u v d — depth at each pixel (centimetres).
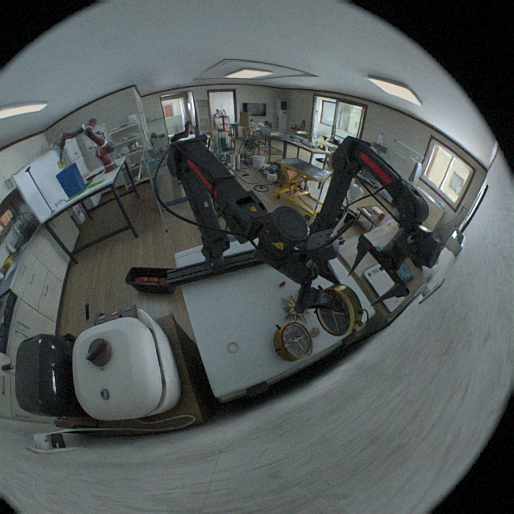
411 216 19.9
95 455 17.5
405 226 22.3
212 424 42.5
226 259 65.5
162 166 134.1
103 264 198.9
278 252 27.1
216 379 45.7
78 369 31.8
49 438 22.9
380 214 170.1
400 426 5.0
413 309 36.9
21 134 70.6
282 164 195.4
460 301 9.3
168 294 167.0
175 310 157.0
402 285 24.9
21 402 19.5
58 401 25.9
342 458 6.3
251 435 21.6
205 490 7.9
